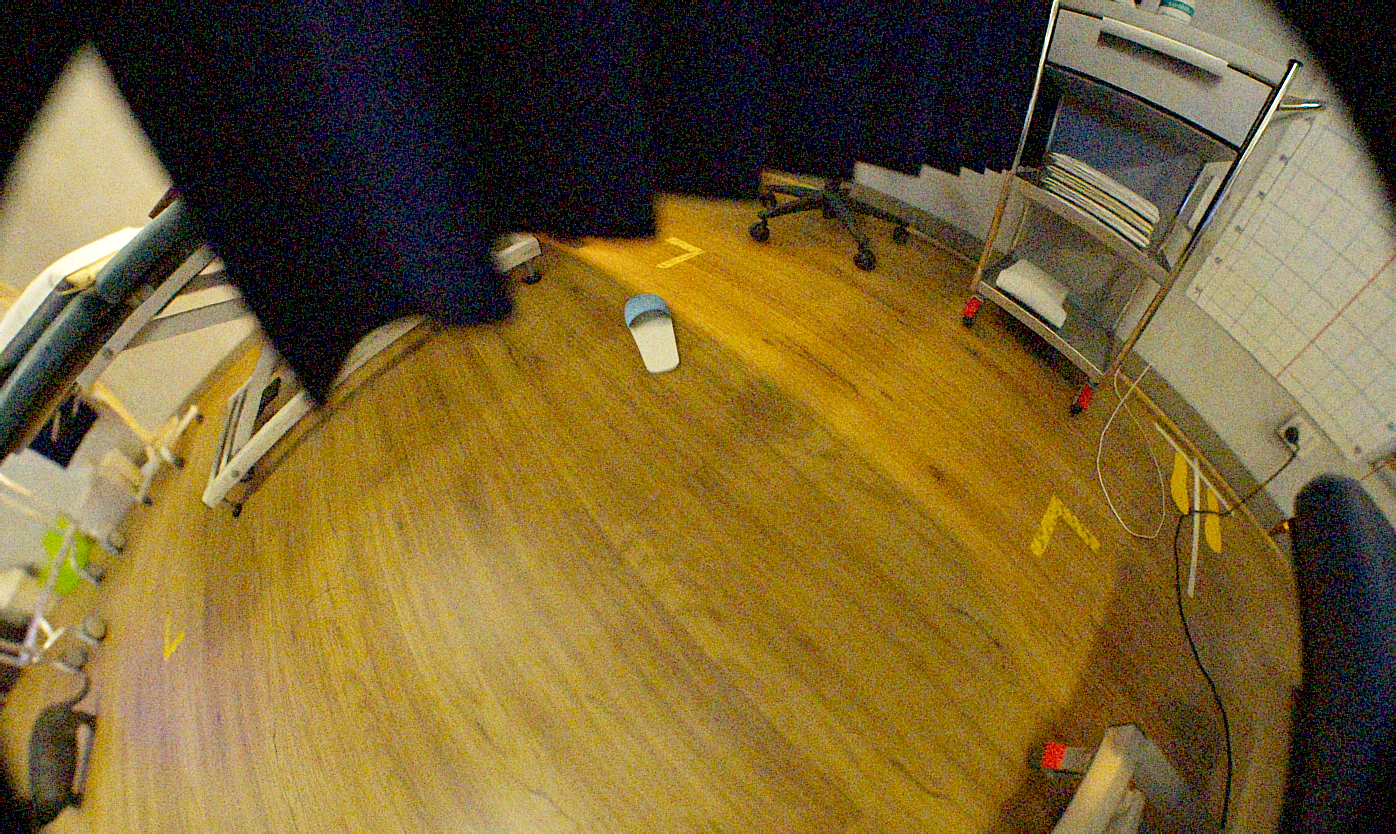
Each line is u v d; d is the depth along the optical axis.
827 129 0.267
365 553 0.610
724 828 0.381
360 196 0.134
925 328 0.851
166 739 0.299
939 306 0.906
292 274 0.140
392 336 0.831
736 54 0.164
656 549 0.600
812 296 0.918
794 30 0.189
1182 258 0.296
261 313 0.119
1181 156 0.287
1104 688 0.383
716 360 0.802
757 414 0.723
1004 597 0.508
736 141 0.223
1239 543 0.430
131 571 0.559
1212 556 0.439
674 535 0.610
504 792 0.405
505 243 1.253
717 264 1.014
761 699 0.477
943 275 1.002
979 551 0.555
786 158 0.306
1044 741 0.369
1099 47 0.189
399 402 0.824
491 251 0.163
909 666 0.477
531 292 1.012
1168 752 0.274
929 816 0.351
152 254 0.218
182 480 0.803
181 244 0.264
